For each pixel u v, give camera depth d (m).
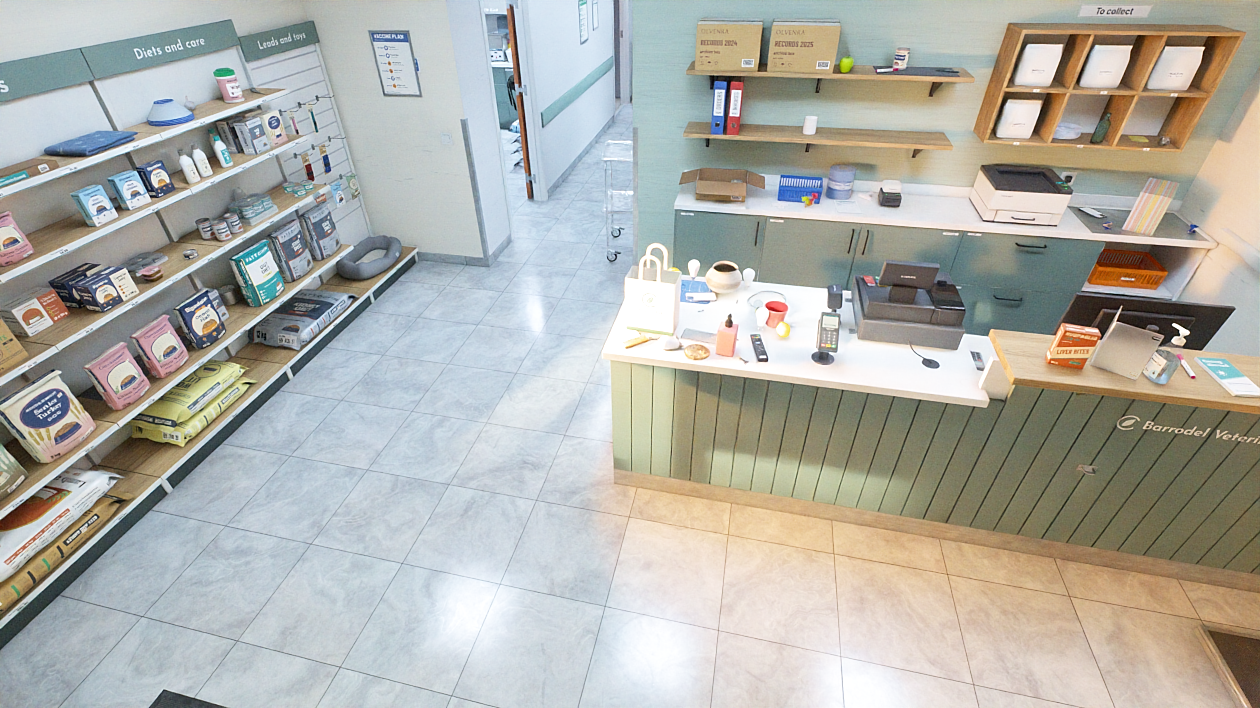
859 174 4.059
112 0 3.035
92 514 2.798
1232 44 3.037
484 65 4.681
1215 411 2.166
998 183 3.537
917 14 3.464
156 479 3.099
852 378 2.426
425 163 4.778
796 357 2.548
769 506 3.019
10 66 2.605
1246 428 2.177
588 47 7.244
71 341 2.683
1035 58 3.301
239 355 3.979
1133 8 3.226
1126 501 2.489
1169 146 3.369
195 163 3.306
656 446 2.943
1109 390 2.075
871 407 2.507
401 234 5.245
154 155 3.306
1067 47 3.357
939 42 3.519
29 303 2.666
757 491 2.964
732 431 2.768
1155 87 3.251
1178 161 3.590
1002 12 3.368
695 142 4.188
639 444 2.963
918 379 2.413
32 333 2.691
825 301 2.910
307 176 4.354
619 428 2.929
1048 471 2.490
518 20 5.414
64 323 2.771
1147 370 2.108
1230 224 3.310
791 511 3.003
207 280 3.729
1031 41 3.409
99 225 2.831
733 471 2.921
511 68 8.076
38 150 2.773
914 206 3.871
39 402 2.591
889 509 2.828
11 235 2.502
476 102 4.627
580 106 7.222
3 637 2.527
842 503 2.876
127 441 3.333
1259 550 2.477
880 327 2.577
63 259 2.930
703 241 4.111
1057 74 3.435
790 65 3.522
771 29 3.678
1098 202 3.804
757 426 2.715
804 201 3.942
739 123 3.776
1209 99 3.167
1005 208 3.571
